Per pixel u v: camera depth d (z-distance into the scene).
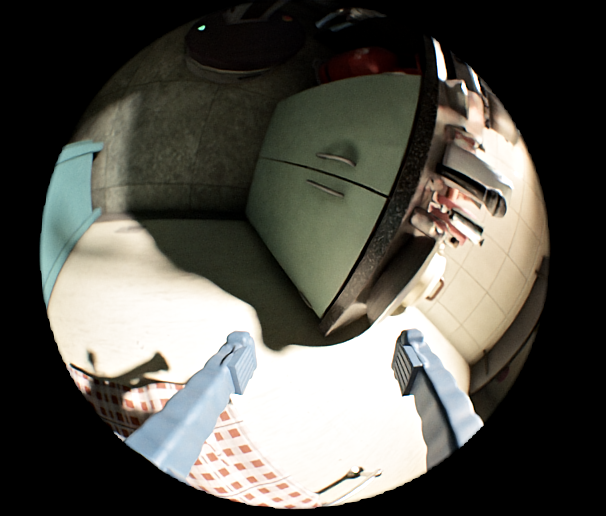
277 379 0.249
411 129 0.171
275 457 0.097
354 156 0.284
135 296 0.254
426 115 0.129
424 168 0.169
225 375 0.063
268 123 0.665
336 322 0.332
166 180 0.567
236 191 0.822
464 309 0.401
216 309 0.346
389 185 0.233
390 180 0.230
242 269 0.508
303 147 0.418
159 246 0.438
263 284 0.482
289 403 0.208
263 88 0.512
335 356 0.331
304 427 0.166
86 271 0.172
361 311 0.409
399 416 0.175
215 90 0.412
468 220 0.188
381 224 0.244
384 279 0.282
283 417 0.179
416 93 0.126
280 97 0.585
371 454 0.092
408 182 0.194
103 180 0.304
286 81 0.523
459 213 0.206
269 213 0.600
